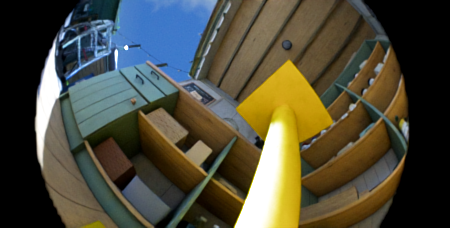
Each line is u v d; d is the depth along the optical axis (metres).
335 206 0.389
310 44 1.362
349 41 0.979
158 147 0.737
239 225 0.184
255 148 0.883
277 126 0.442
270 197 0.204
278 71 0.559
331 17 0.954
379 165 0.364
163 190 0.881
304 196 0.717
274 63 1.790
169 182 0.950
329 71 1.395
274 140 0.372
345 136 0.755
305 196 0.721
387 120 0.275
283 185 0.221
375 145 0.391
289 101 0.601
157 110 0.797
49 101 0.158
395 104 0.220
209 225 0.844
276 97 0.626
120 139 0.652
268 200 0.200
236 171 1.093
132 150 0.854
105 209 0.302
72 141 0.352
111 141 0.519
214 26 1.630
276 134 0.396
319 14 1.037
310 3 1.007
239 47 1.913
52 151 0.115
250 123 0.777
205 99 1.988
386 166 0.290
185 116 1.062
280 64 1.751
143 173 0.885
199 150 0.807
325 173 0.657
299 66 1.616
